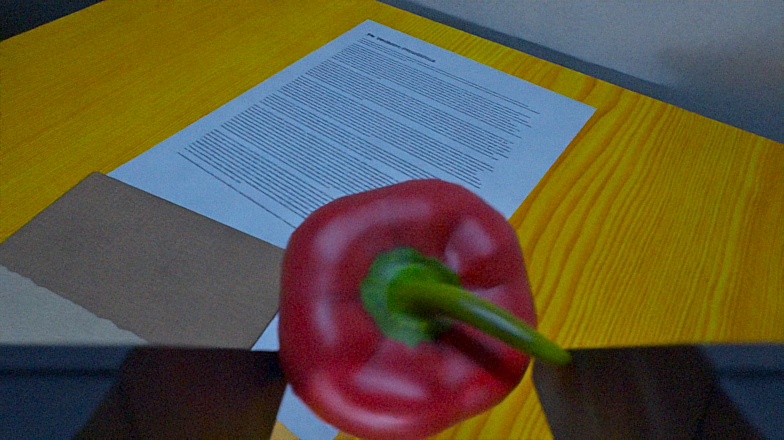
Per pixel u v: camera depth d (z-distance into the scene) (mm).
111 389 65
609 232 395
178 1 637
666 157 457
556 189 426
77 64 535
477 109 499
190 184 419
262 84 518
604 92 525
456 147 459
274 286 349
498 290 143
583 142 469
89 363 66
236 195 411
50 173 424
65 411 61
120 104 490
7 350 69
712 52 499
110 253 365
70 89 505
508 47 581
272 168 434
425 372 131
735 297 357
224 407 103
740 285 364
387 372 130
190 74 528
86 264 358
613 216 407
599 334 335
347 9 634
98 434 62
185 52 556
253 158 442
